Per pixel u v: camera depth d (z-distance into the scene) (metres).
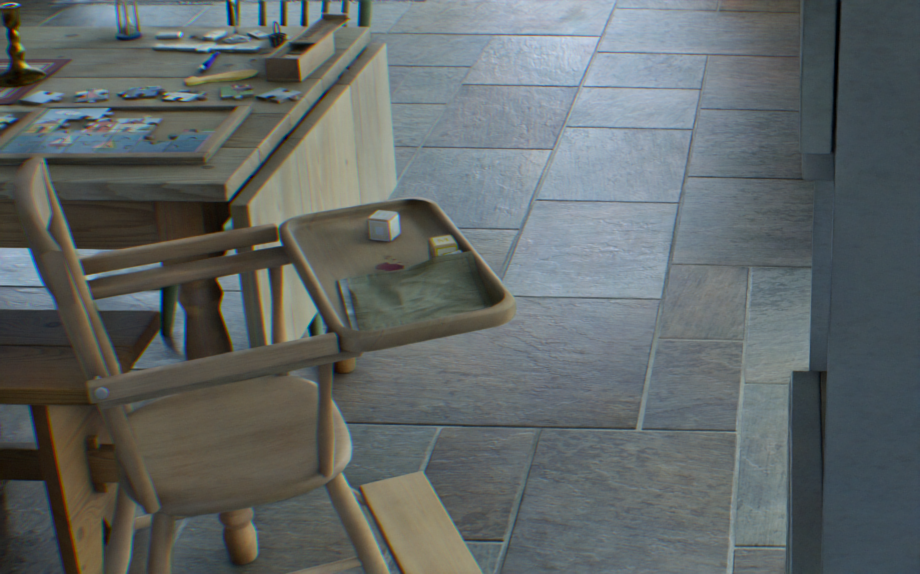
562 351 3.497
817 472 1.393
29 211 1.721
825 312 1.542
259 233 2.132
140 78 2.768
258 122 2.570
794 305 3.777
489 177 4.445
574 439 3.152
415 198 2.256
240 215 2.338
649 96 5.184
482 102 5.053
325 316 1.906
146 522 2.162
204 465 1.965
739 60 5.607
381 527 2.248
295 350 1.826
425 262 2.058
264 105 2.652
